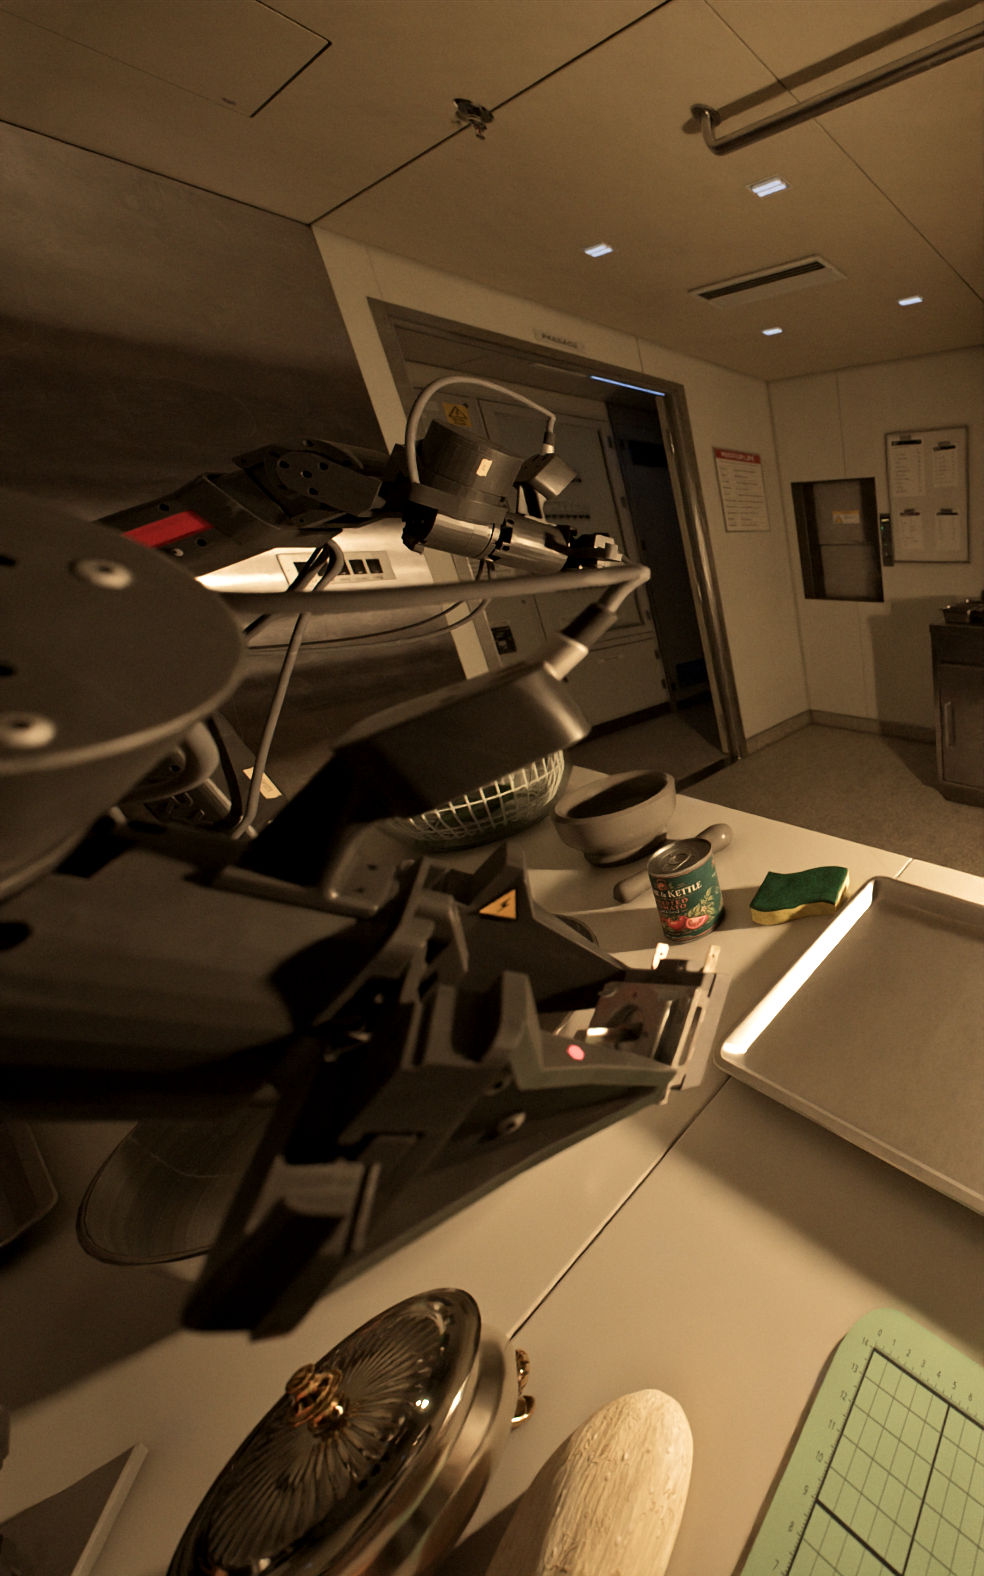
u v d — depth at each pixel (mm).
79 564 88
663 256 1532
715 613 2669
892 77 861
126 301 1137
